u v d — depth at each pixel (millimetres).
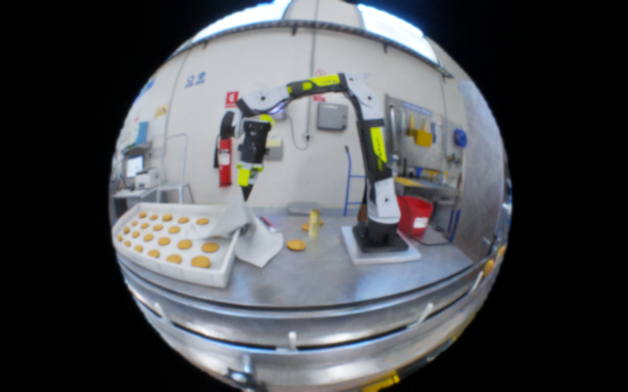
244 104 393
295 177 2188
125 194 1339
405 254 497
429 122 2139
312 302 353
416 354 181
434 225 2166
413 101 2078
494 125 445
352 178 2272
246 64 1726
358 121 477
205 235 528
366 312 276
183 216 675
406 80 1980
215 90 1768
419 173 2229
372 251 509
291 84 394
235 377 104
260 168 464
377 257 488
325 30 1666
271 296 360
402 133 2092
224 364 166
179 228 560
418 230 655
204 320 247
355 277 436
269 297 357
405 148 2203
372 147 464
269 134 2020
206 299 316
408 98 2061
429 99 2084
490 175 638
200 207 694
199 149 1944
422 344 202
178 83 1605
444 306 291
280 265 470
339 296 372
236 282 386
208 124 1880
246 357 179
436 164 2322
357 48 1797
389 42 1598
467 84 579
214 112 1851
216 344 174
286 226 694
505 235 506
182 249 456
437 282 392
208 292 334
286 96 406
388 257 486
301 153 2123
